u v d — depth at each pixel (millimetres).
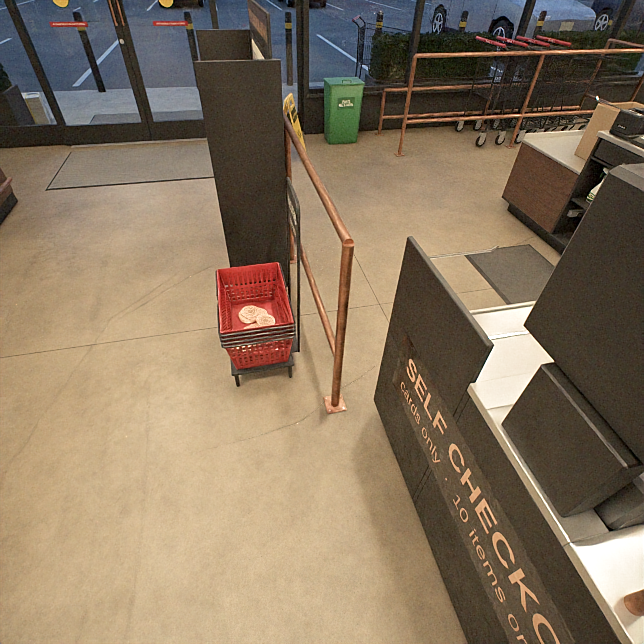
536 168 2952
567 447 681
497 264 2791
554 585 752
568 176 2681
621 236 550
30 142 4312
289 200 1624
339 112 4309
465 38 4794
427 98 4824
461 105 4980
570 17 7670
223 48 2391
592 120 2631
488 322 1483
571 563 699
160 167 3962
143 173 3847
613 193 553
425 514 1371
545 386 713
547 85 4660
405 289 1262
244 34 2366
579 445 654
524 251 2922
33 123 4670
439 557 1301
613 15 7008
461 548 1128
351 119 4393
